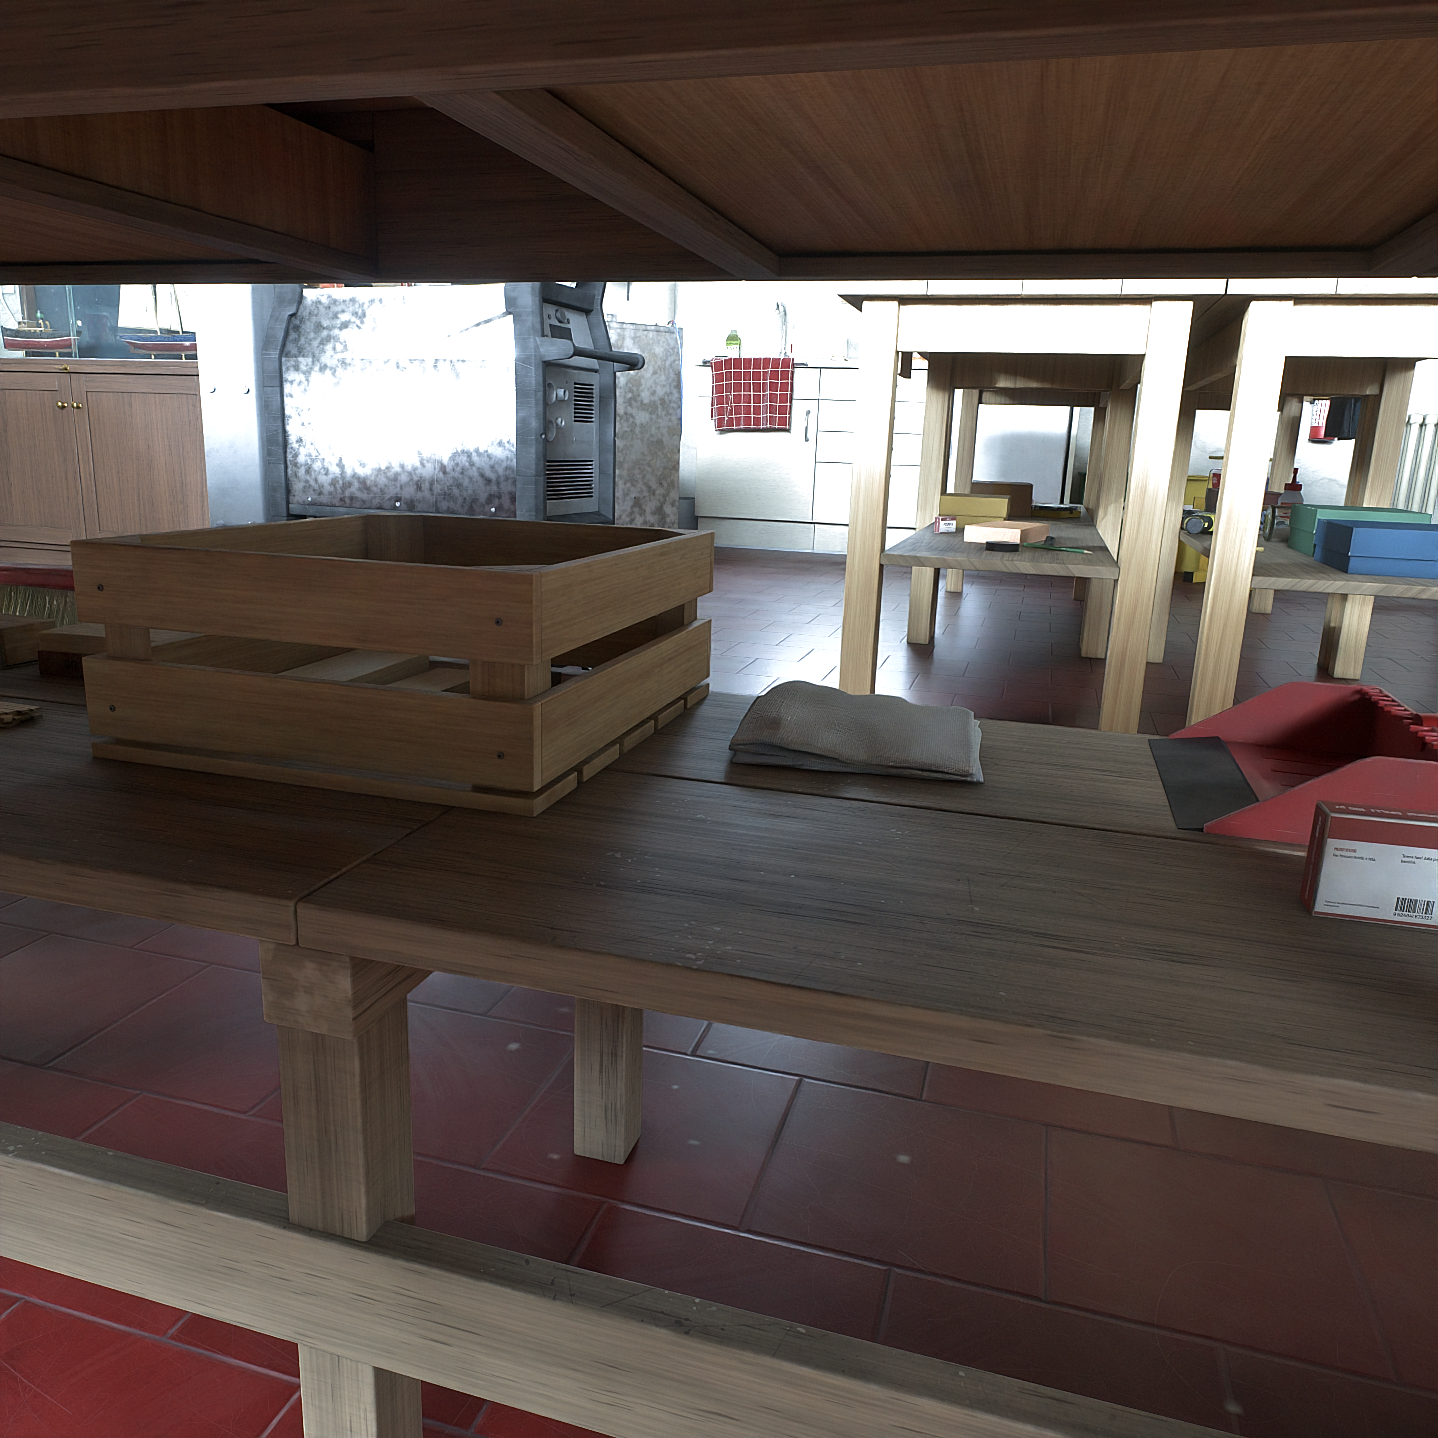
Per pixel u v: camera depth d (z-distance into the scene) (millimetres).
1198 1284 724
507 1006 1044
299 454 2238
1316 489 5240
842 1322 682
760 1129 871
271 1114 868
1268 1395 640
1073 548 2100
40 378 3648
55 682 790
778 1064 962
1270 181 521
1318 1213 796
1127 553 1838
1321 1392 643
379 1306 482
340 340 2154
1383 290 1630
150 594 582
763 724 670
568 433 2186
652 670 695
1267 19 289
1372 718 694
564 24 340
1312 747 708
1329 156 475
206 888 453
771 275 761
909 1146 856
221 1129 847
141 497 3645
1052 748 707
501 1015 1027
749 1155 838
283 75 369
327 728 569
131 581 584
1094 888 482
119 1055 941
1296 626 3601
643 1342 445
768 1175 816
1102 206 587
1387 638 3420
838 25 318
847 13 317
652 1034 1004
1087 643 2921
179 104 400
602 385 2279
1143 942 431
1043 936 433
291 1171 486
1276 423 5226
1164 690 2549
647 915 439
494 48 348
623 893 460
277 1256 493
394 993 480
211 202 696
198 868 470
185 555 571
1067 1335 678
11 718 675
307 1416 517
